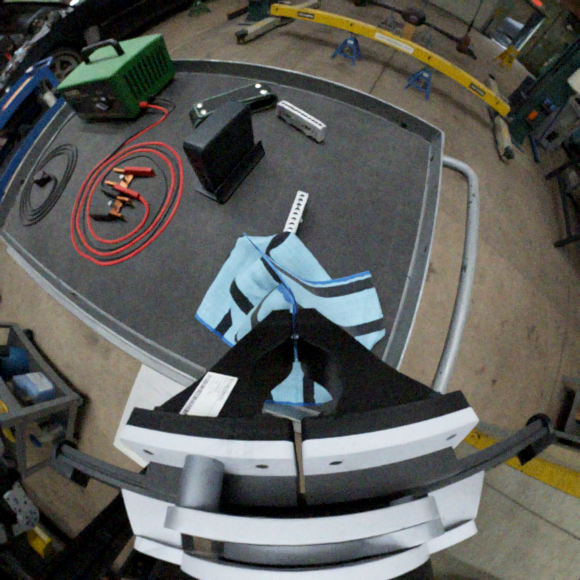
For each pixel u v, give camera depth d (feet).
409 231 1.024
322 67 4.791
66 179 0.942
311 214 0.998
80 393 2.960
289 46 4.947
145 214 0.931
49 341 3.167
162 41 0.771
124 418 1.819
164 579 1.549
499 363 3.803
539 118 3.753
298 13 3.739
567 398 3.811
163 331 0.873
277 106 1.000
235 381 0.227
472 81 3.602
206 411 0.190
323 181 1.031
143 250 0.919
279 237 0.827
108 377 3.231
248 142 0.896
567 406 3.767
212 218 0.964
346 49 4.433
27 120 2.023
